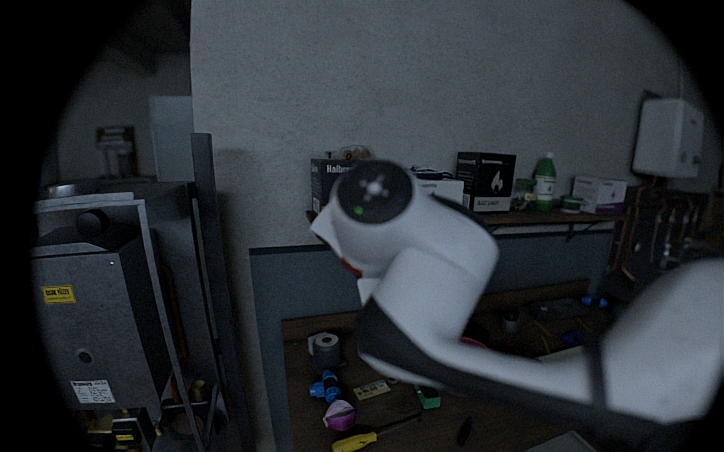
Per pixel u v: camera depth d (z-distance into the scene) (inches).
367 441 26.79
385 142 39.08
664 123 47.96
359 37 34.11
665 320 6.58
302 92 34.11
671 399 6.10
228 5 28.72
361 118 37.18
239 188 35.09
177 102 56.44
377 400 32.72
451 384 9.23
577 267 59.00
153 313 24.47
